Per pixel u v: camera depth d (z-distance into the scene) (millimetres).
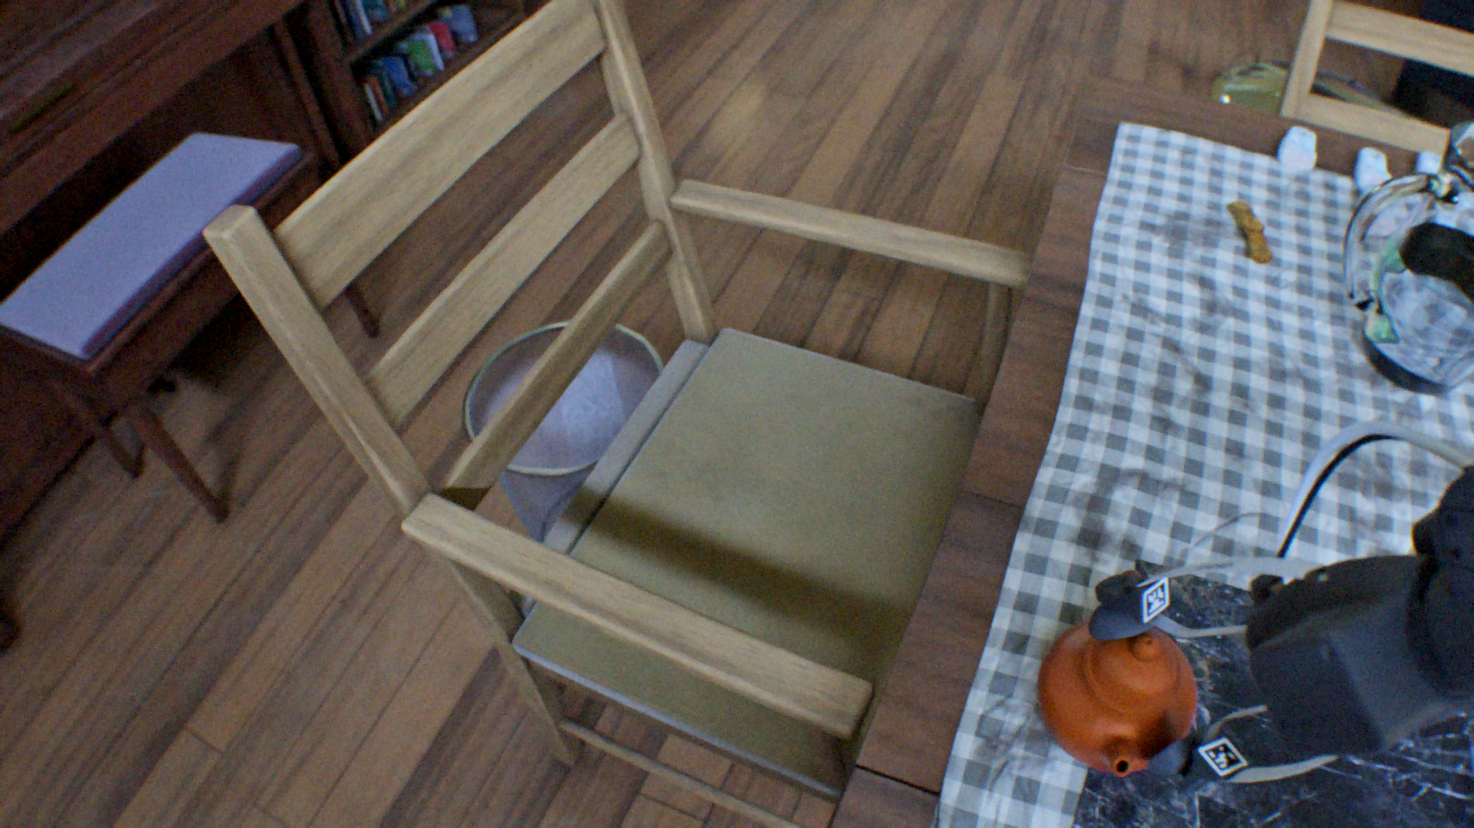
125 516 1696
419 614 1485
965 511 611
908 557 934
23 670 1471
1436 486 568
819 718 616
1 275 1523
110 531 1674
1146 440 629
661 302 1917
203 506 1691
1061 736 459
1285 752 467
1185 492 596
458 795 1273
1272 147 850
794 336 1810
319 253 648
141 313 1360
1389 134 1085
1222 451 614
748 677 641
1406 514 557
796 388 1103
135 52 1443
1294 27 2512
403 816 1256
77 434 1771
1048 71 2396
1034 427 650
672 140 2325
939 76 2418
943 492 982
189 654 1470
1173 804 461
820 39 2621
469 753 1315
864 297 1862
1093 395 661
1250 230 747
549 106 2522
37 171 1336
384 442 731
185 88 1796
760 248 1998
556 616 935
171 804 1286
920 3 2735
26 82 1324
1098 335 700
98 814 1278
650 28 2786
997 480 624
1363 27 1017
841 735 612
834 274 1917
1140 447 625
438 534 752
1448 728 454
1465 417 602
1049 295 737
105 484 1762
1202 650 518
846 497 992
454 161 747
